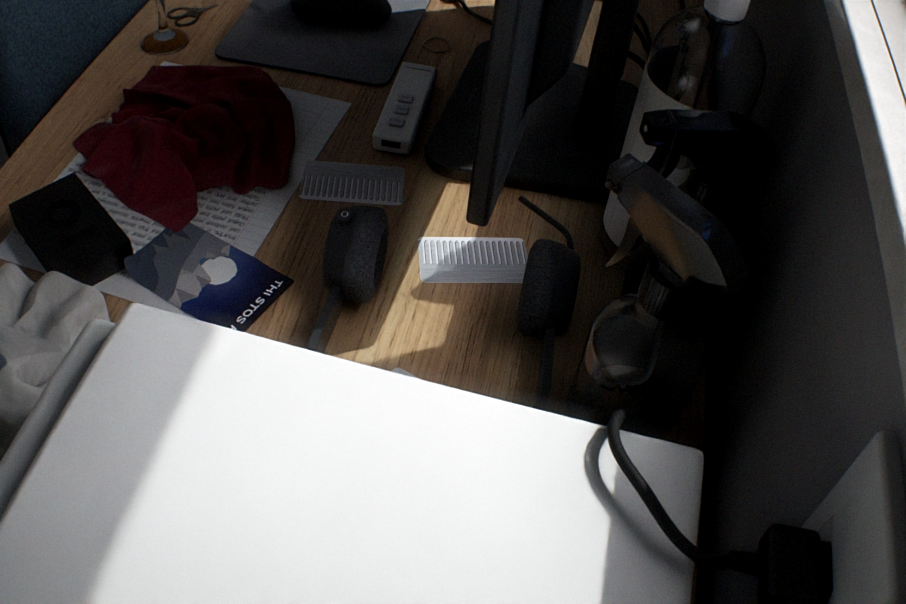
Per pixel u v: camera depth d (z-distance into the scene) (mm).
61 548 343
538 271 622
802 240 535
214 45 890
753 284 637
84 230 659
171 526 357
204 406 399
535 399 633
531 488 390
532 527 377
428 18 963
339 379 418
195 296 661
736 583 509
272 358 422
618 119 848
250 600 340
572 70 897
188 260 684
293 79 861
